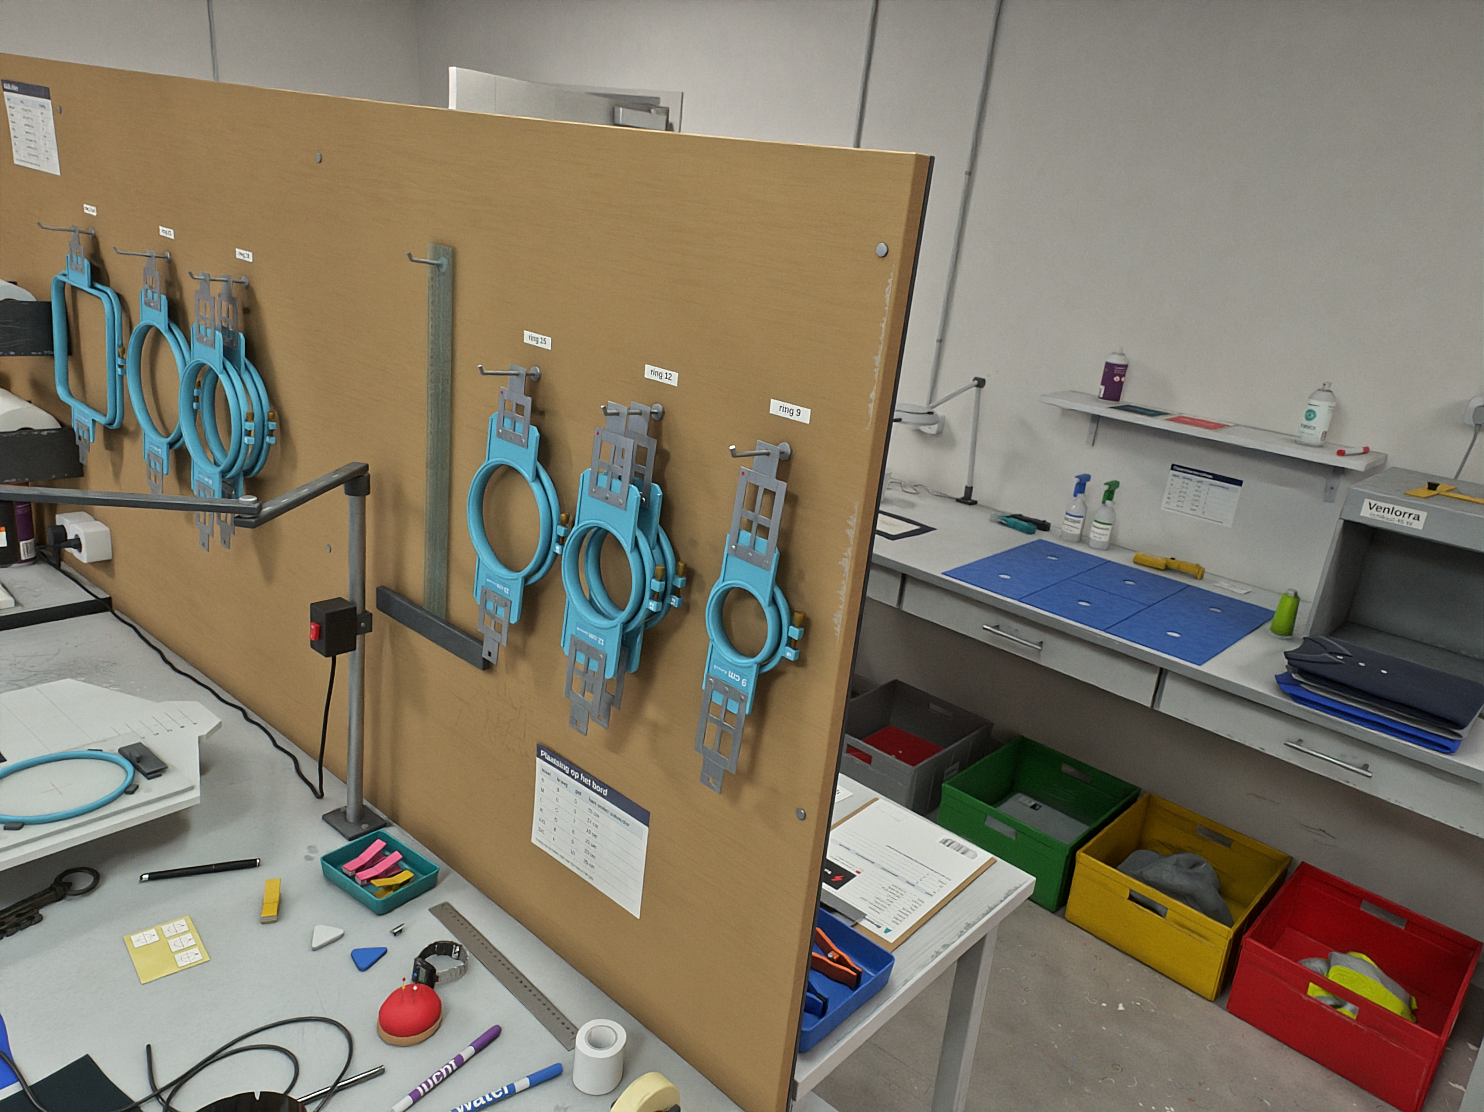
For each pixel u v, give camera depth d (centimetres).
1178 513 334.1
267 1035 128.3
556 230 121.8
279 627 184.2
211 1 475.2
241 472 175.1
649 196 111.5
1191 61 312.8
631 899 132.6
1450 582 280.5
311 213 155.2
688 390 112.3
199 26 476.0
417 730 160.2
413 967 137.2
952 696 399.7
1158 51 318.1
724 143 103.8
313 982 136.4
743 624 112.6
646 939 131.9
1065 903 313.1
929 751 369.3
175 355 184.2
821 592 104.9
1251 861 318.7
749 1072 123.2
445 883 156.1
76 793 151.5
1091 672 275.7
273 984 135.6
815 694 107.5
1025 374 359.8
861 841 169.4
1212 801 342.6
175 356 184.1
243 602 191.6
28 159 217.2
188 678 205.6
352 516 151.4
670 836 125.9
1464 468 286.0
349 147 146.1
